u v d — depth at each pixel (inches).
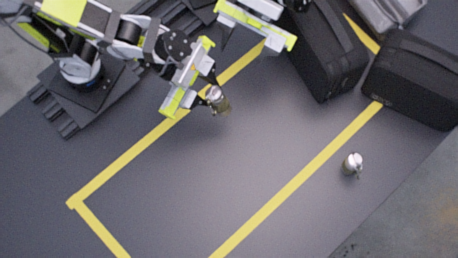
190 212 54.22
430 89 50.42
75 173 55.16
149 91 57.70
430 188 85.95
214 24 59.97
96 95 55.35
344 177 55.39
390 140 56.53
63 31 47.66
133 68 57.11
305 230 53.86
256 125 56.81
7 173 55.05
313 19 52.26
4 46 91.96
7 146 55.84
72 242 53.22
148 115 56.97
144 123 56.72
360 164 52.51
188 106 48.93
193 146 56.10
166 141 56.21
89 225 53.71
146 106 57.24
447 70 50.93
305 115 57.17
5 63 91.08
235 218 54.11
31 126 56.48
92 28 43.47
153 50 45.19
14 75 90.48
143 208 54.27
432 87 50.36
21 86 89.94
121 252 53.01
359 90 58.03
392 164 55.82
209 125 56.74
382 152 56.16
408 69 50.92
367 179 55.35
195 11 58.78
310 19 52.27
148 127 56.60
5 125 56.48
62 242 53.20
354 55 51.31
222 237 53.58
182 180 55.11
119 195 54.60
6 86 89.91
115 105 57.23
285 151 56.07
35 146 55.89
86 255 52.89
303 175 55.39
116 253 52.98
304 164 55.72
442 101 51.01
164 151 55.92
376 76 52.96
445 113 52.66
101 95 55.36
